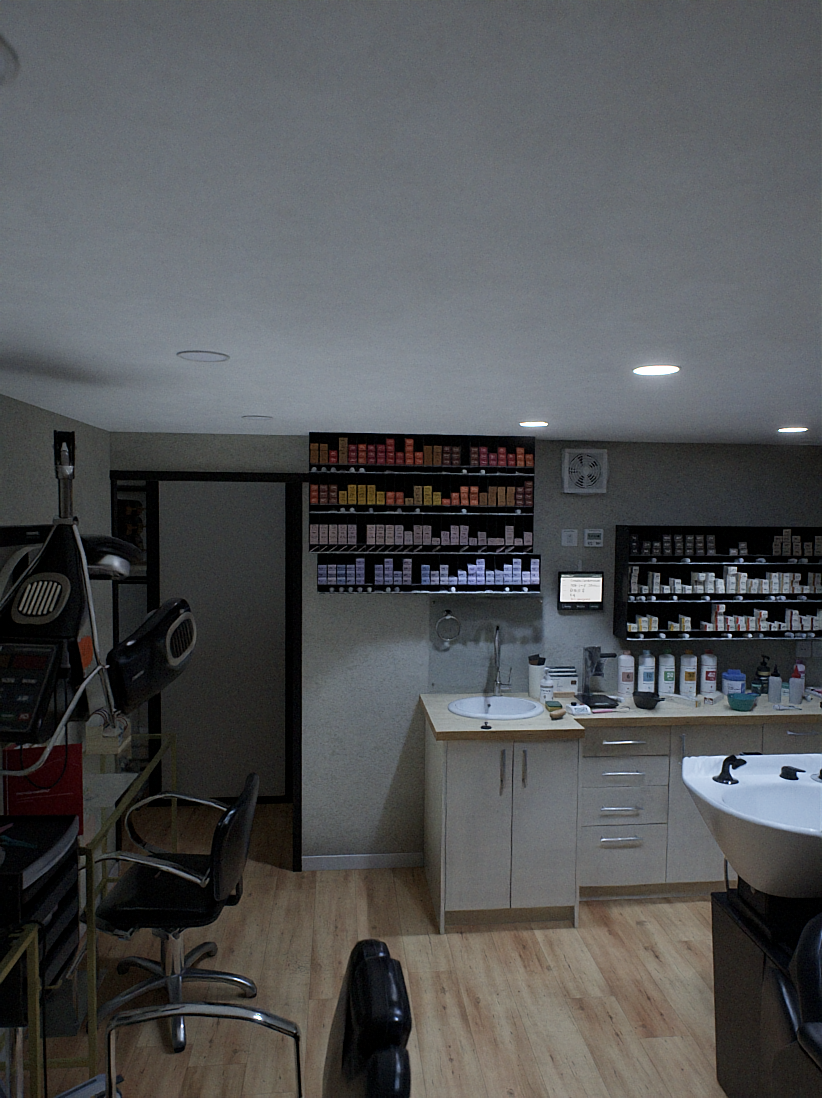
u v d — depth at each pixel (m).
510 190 0.867
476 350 1.729
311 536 3.595
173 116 0.711
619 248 1.053
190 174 0.834
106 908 2.620
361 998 1.411
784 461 3.983
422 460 3.614
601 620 3.938
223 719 4.696
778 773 2.518
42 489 2.818
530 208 0.918
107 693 1.874
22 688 1.730
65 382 2.229
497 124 0.720
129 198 0.900
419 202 0.903
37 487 2.771
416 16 0.564
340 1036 1.538
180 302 1.352
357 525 3.782
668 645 3.982
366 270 1.161
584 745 3.478
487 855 3.292
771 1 0.543
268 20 0.570
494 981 2.965
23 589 1.916
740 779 2.462
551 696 3.697
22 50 0.611
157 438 3.666
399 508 3.624
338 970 3.026
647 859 3.541
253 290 1.273
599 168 0.809
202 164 0.810
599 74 0.636
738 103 0.679
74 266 1.156
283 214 0.944
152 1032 2.657
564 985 2.945
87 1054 2.547
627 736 3.495
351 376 2.081
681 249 1.055
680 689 3.892
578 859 3.334
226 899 2.764
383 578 3.645
